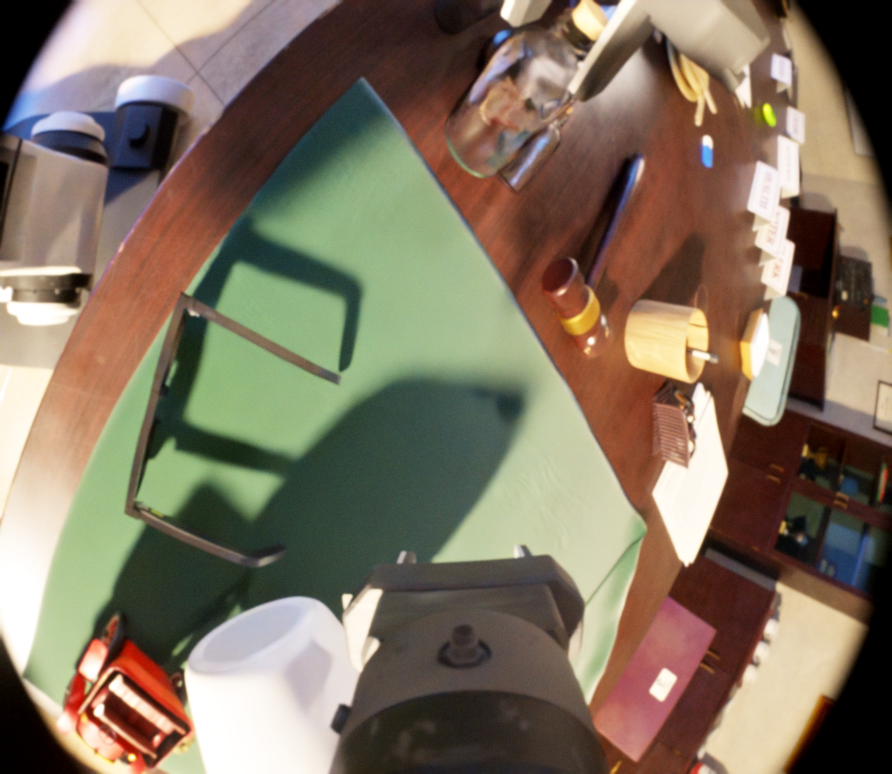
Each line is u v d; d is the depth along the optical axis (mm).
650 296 615
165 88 651
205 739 229
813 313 2273
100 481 281
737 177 781
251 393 345
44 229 276
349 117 346
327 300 367
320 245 356
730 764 1690
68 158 286
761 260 911
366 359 395
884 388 1965
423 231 403
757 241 881
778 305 1228
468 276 437
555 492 562
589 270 501
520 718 90
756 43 83
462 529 488
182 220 292
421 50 367
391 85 360
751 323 873
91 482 276
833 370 2474
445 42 378
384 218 381
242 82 893
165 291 294
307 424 376
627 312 587
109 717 211
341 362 383
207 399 326
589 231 520
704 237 700
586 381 559
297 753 223
